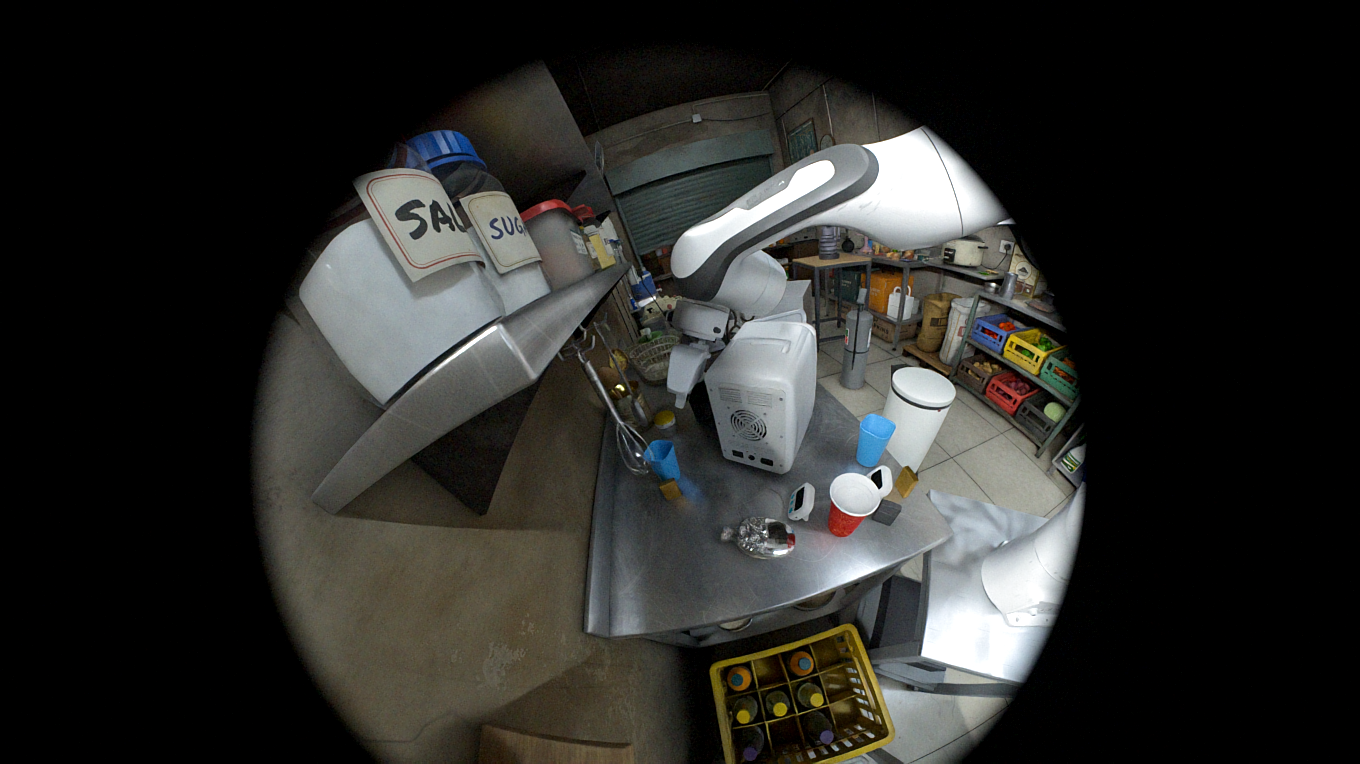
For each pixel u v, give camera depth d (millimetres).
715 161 2439
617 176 2517
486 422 173
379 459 82
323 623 78
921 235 130
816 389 672
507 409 169
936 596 320
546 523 381
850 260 1616
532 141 230
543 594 317
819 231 2730
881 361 1890
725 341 693
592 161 384
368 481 90
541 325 81
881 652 421
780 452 456
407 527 169
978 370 1120
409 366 79
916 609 570
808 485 421
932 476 1088
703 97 1814
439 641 158
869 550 354
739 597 388
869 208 130
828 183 129
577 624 361
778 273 283
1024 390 911
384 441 76
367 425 149
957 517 384
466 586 210
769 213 173
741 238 202
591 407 717
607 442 717
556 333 92
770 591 376
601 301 657
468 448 188
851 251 1956
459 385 67
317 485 101
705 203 2957
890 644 544
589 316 683
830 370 2032
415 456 185
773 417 407
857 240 1978
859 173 111
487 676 185
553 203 201
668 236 3289
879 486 378
